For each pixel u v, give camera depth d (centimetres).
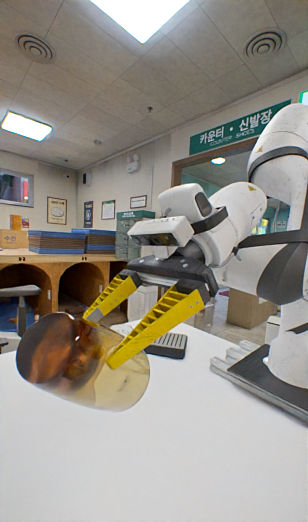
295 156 39.9
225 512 35.6
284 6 135.1
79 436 47.5
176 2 130.8
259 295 35.7
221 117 237.7
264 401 61.8
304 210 35.4
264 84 200.6
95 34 161.5
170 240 24.4
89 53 178.6
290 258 31.3
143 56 178.2
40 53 179.0
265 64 178.7
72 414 53.2
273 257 32.7
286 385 62.0
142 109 250.5
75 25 155.6
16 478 38.6
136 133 307.8
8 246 360.8
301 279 31.2
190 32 155.5
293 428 53.1
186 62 181.5
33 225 451.7
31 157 431.2
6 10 148.0
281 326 67.1
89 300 392.0
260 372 67.7
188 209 28.0
